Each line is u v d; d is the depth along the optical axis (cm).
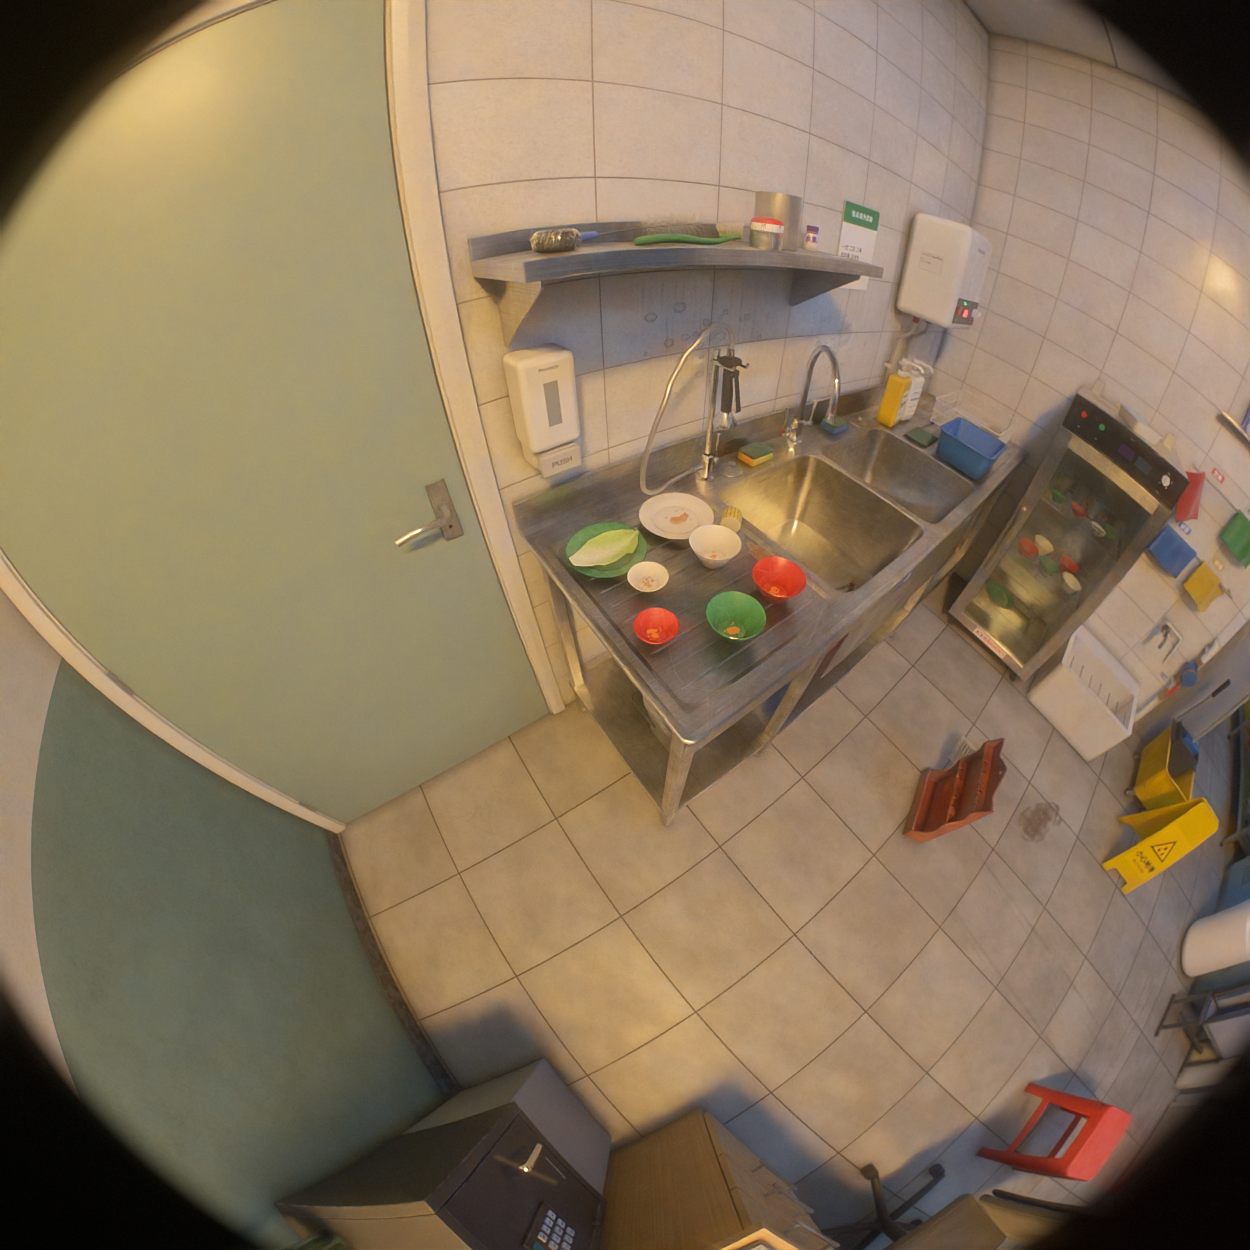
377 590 84.1
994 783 97.6
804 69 43.2
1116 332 81.1
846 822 132.2
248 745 81.2
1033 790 129.1
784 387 118.8
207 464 45.5
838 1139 56.2
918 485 139.0
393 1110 45.2
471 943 106.3
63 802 22.2
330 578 74.7
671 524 101.0
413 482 74.6
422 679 109.4
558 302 67.1
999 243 103.2
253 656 70.9
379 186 36.1
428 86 26.8
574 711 163.2
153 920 30.2
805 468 127.7
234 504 52.7
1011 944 90.8
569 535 98.6
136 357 26.7
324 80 17.2
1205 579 77.3
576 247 47.7
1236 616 66.4
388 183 36.5
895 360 144.5
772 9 28.0
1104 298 77.6
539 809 138.0
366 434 62.7
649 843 131.0
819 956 102.9
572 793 142.2
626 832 133.5
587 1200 30.2
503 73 30.1
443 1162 24.9
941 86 49.6
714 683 74.3
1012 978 81.6
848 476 117.5
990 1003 77.9
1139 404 86.9
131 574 42.4
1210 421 57.8
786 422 120.7
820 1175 46.4
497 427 78.1
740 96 47.0
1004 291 115.8
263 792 90.9
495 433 78.7
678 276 75.7
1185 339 53.1
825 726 157.2
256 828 81.6
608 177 53.0
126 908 25.5
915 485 140.1
